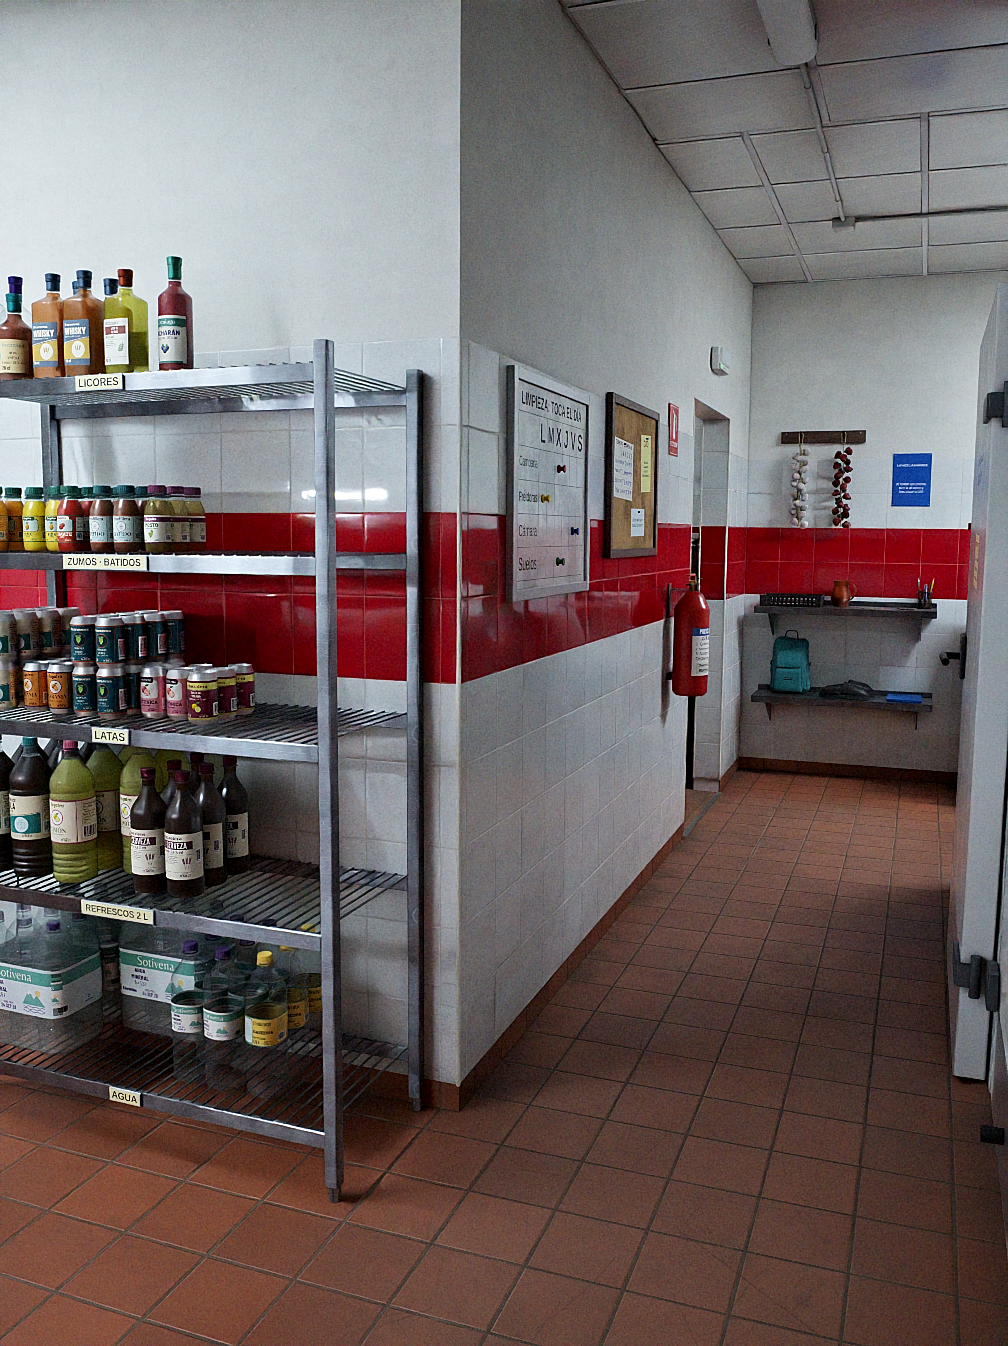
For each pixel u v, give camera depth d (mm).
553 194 3118
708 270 5276
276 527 2769
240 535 2808
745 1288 2117
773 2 2875
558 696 3373
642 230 4070
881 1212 2359
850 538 6536
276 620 2798
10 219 2957
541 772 3254
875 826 5535
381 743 2732
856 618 6573
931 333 6266
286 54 2627
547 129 3045
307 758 2286
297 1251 2220
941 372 6270
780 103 3764
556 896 3452
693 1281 2137
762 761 6856
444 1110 2779
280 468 2747
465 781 2707
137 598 2939
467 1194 2422
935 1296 2091
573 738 3542
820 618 6645
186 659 2905
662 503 4570
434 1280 2137
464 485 2613
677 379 4742
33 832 2658
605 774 3929
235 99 2686
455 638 2633
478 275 2637
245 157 2693
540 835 3275
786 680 6515
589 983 3579
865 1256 2212
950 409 6275
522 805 3111
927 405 6315
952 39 3245
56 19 2841
